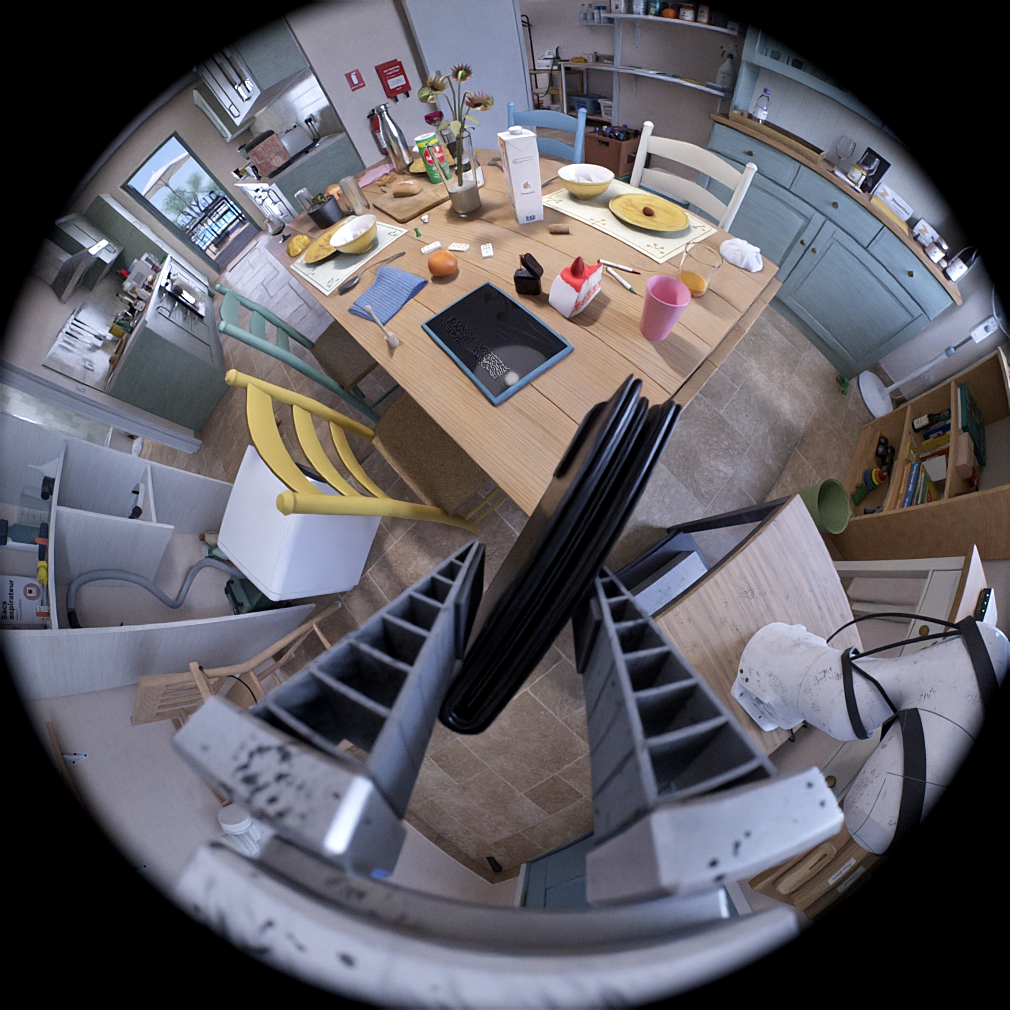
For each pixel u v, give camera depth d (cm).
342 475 135.7
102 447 52.0
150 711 35.9
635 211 50.5
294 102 66.5
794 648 28.7
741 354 116.8
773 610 37.8
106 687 31.5
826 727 16.8
